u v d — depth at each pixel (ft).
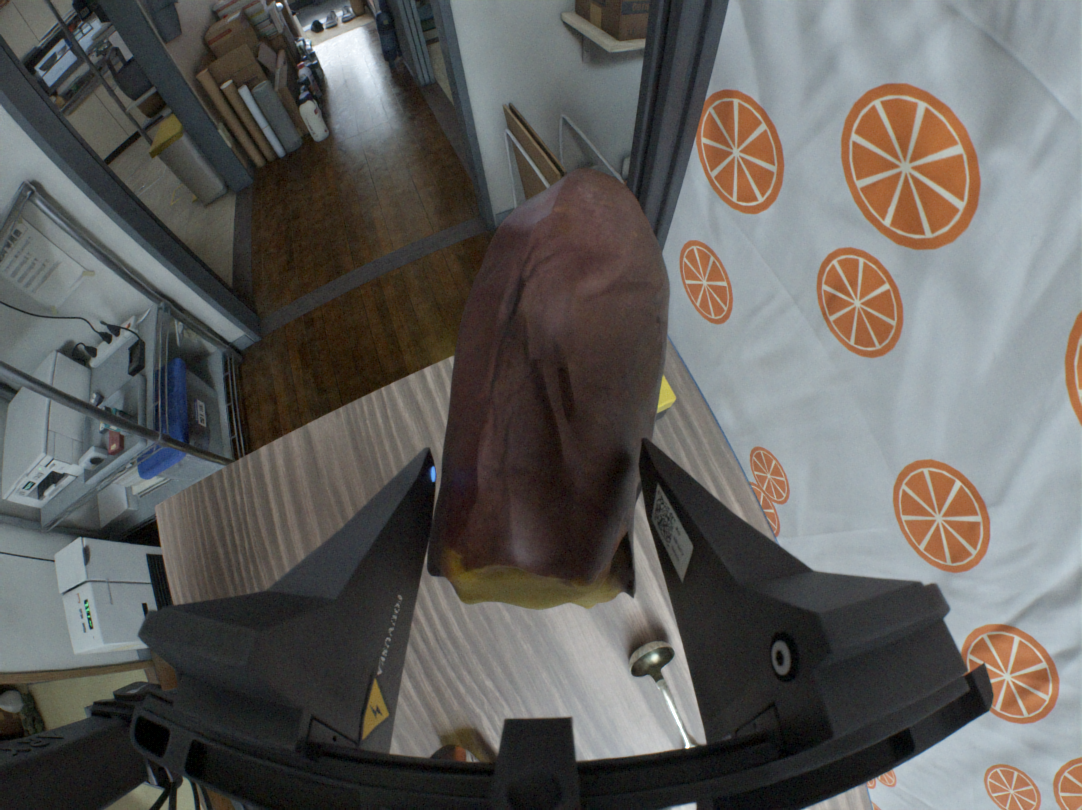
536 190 3.369
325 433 1.322
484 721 1.033
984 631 0.411
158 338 3.274
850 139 0.424
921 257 0.409
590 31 2.209
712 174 0.770
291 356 4.096
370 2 7.165
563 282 0.355
